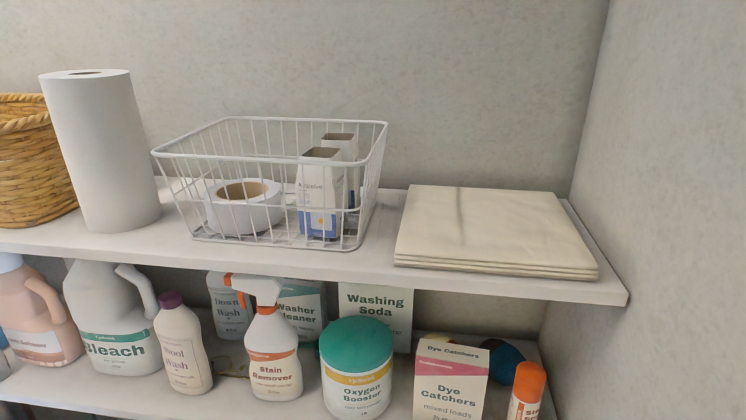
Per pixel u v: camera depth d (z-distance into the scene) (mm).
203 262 580
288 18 713
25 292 790
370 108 757
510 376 777
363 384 690
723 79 366
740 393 323
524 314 894
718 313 354
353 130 779
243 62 756
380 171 739
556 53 676
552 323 822
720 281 354
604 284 523
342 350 703
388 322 853
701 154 391
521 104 716
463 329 934
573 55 673
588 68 678
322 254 588
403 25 691
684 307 402
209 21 734
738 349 328
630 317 508
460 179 788
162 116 824
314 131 791
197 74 777
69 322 837
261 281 671
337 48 722
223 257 580
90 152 589
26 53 810
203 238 620
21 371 833
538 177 765
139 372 815
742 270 330
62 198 696
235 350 889
